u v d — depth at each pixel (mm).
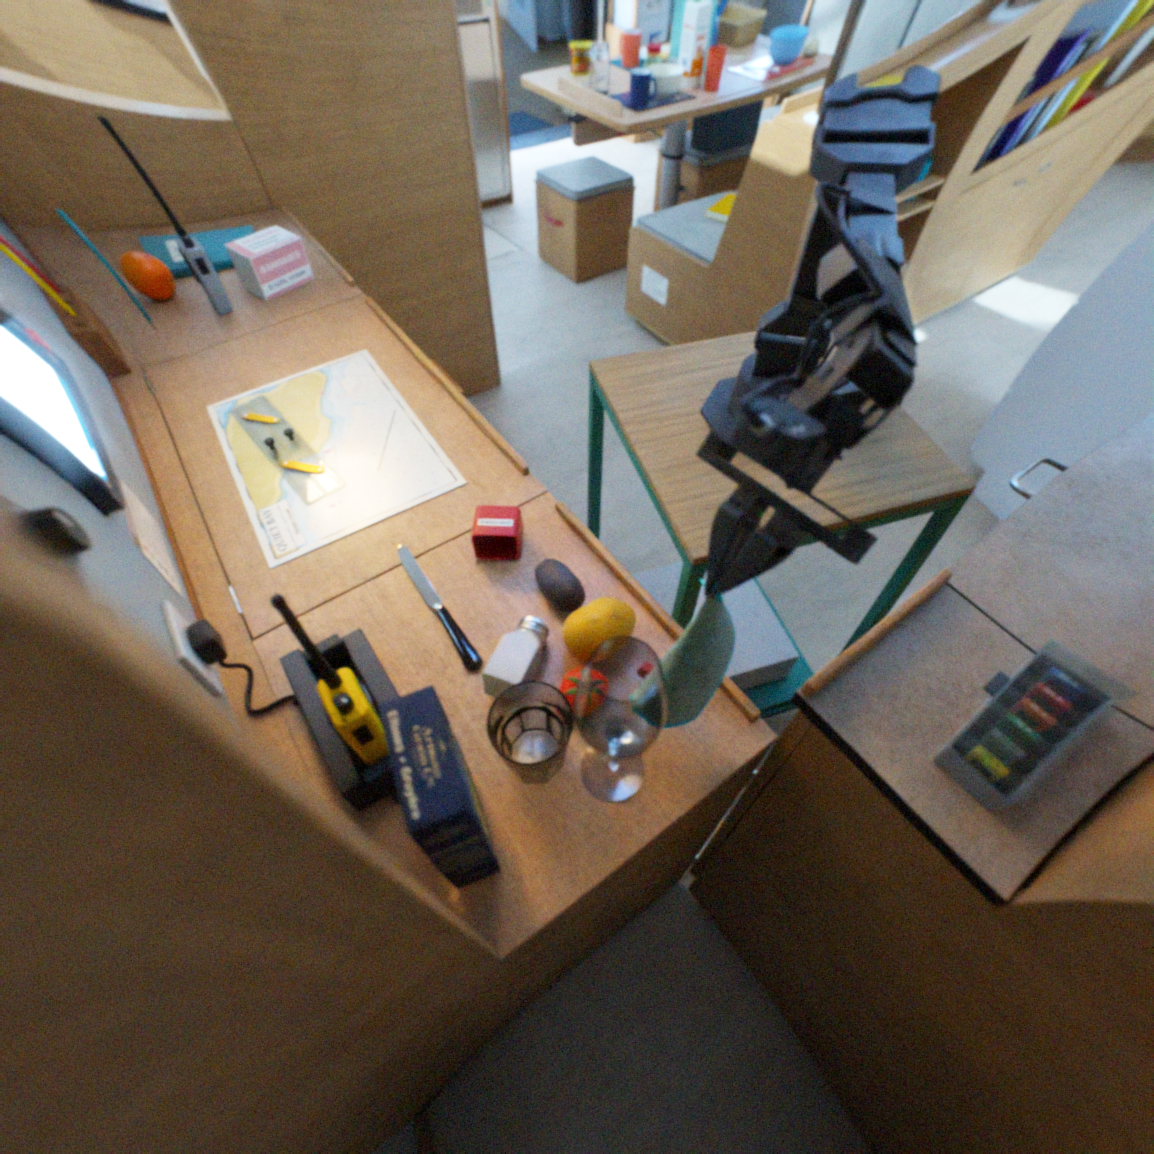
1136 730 570
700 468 890
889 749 554
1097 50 2162
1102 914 417
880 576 1808
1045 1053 546
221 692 638
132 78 1892
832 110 572
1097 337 1574
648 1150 1046
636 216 3340
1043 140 2246
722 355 1069
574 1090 1078
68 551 394
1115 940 423
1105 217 3238
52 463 550
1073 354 1621
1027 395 1749
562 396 2331
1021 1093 607
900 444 928
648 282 2404
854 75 587
